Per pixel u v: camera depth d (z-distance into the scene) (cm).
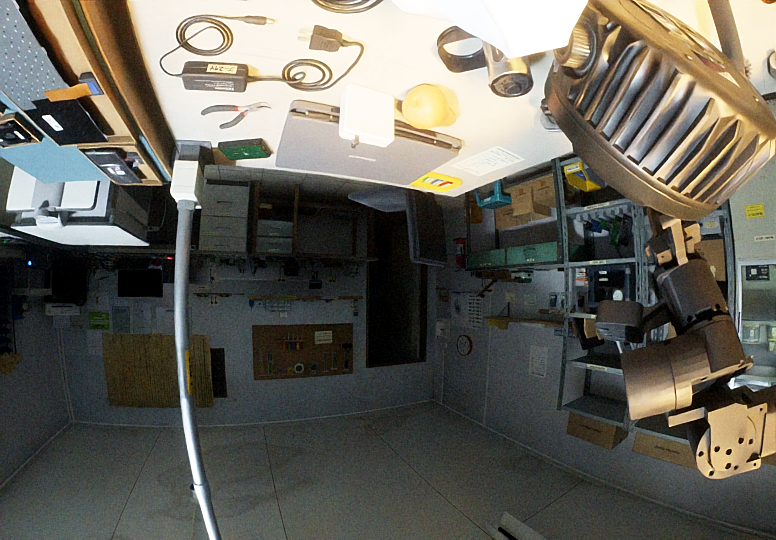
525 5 5.8
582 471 198.3
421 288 423.1
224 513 165.2
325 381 353.9
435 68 35.3
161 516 143.2
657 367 17.4
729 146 8.3
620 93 11.9
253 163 66.9
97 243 93.6
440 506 190.2
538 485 200.8
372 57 33.5
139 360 260.7
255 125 49.6
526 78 22.3
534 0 5.5
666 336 153.1
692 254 19.0
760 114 6.8
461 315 367.8
